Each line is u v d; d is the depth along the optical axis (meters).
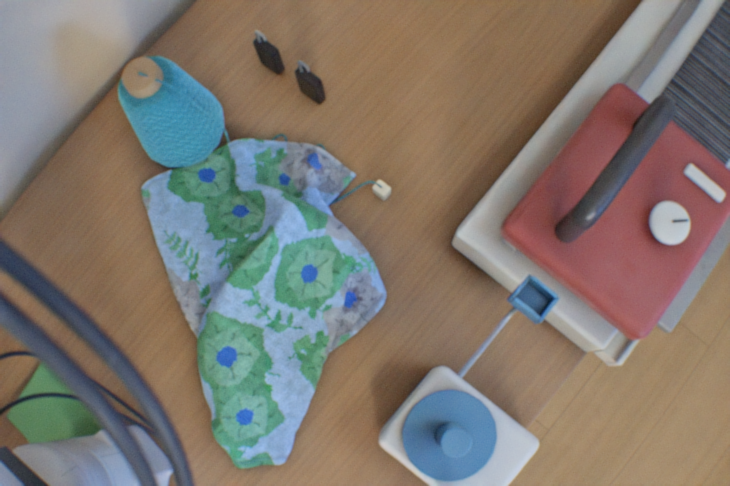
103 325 0.673
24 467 0.391
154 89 0.561
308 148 0.686
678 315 0.578
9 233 0.695
